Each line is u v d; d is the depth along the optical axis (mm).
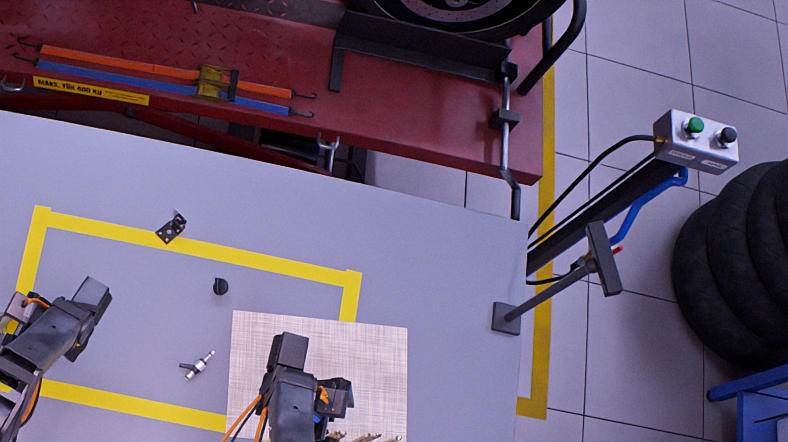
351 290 1575
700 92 2657
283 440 1081
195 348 1535
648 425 2369
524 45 2067
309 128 1995
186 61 2001
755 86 2682
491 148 1989
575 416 2364
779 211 1997
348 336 1553
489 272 1598
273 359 1304
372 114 1993
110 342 1531
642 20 2712
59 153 1612
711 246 2251
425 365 1548
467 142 1989
